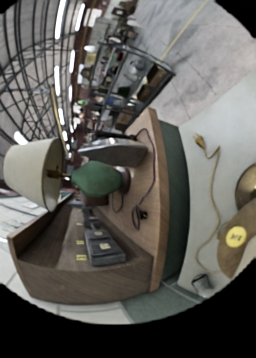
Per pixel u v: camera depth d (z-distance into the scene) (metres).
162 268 0.167
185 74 1.024
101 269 0.146
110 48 4.725
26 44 2.994
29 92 6.703
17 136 2.881
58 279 0.090
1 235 0.223
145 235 0.267
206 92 0.766
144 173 0.356
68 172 23.375
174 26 0.907
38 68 5.989
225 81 0.502
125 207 0.449
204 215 0.181
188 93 1.025
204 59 0.662
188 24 0.602
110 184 0.408
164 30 1.221
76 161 24.851
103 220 0.619
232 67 0.360
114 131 4.177
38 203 0.270
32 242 0.183
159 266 0.170
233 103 0.135
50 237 0.265
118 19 5.381
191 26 0.576
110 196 0.690
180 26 0.777
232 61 0.326
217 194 0.166
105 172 0.408
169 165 0.341
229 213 0.114
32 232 0.212
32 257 0.113
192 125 0.280
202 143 0.227
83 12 4.154
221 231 0.111
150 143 0.347
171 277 0.162
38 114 9.947
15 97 4.442
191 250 0.160
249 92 0.079
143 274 0.156
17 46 2.376
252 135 0.091
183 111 1.128
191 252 0.156
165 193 0.272
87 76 1.466
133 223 0.344
